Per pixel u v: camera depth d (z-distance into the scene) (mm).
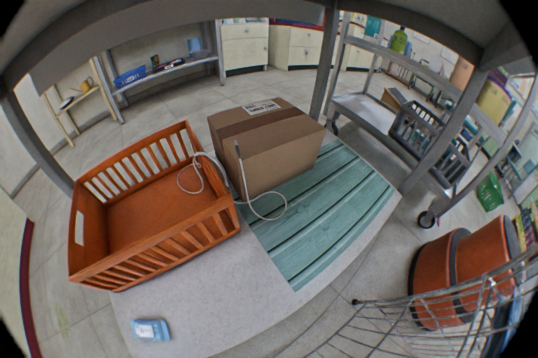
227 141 364
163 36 1064
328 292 430
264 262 350
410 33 1785
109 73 963
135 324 204
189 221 240
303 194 468
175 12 238
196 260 345
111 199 394
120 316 216
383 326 317
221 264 343
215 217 278
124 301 246
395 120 548
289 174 472
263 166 378
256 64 1597
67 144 985
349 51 1840
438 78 265
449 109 577
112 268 282
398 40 390
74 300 264
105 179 695
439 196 410
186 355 195
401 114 554
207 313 269
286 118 430
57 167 219
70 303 243
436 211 436
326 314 383
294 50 1558
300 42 1504
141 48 1017
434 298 244
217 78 1589
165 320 242
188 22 279
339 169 532
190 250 346
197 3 248
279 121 420
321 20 438
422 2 91
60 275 300
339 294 422
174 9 230
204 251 351
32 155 129
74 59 148
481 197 565
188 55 1372
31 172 652
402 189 460
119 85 870
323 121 1034
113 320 288
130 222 375
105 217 366
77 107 899
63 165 776
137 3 138
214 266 339
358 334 320
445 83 249
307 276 327
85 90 785
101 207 363
